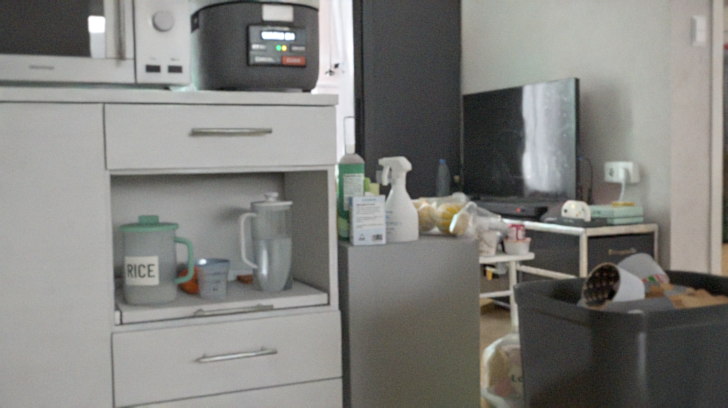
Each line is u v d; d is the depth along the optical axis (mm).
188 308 1642
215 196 1998
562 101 3535
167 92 1598
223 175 2004
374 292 1810
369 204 1801
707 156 3213
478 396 1937
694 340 1079
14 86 1585
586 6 3565
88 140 1544
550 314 1156
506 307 3537
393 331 1834
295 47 1669
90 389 1565
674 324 1056
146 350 1606
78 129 1535
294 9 1677
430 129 4507
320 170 1817
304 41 1681
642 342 1046
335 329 1774
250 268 2043
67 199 1532
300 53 1678
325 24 4651
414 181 4479
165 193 1947
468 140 4290
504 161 3978
